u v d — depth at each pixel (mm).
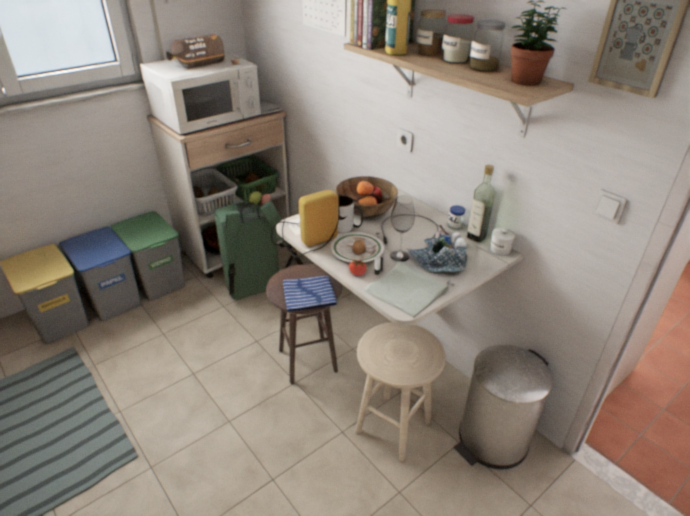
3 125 2268
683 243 1854
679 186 1357
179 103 2329
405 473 1961
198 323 2631
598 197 1535
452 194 2009
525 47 1480
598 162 1505
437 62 1645
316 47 2335
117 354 2450
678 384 2329
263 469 1969
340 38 2186
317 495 1886
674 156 1340
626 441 2084
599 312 1687
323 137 2552
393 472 1964
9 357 2429
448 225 2000
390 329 1955
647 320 2075
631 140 1410
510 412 1786
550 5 1447
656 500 1882
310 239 1846
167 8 2475
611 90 1403
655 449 2055
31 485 1905
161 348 2485
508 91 1409
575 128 1522
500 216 1863
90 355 2443
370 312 2711
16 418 2145
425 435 2099
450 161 1954
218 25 2670
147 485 1912
